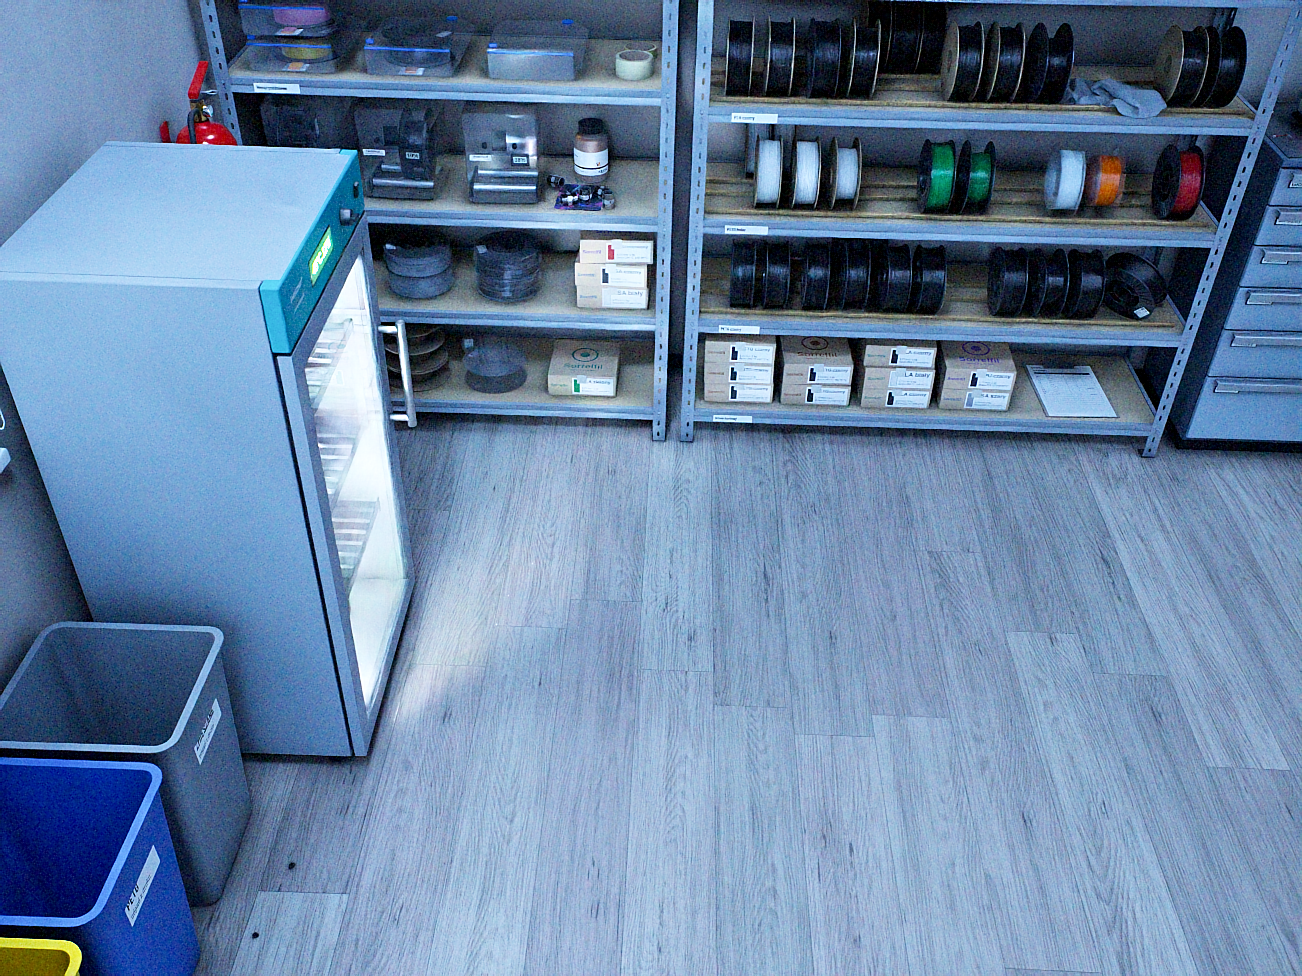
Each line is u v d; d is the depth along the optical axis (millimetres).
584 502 3621
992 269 3676
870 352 3720
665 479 3717
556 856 2641
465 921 2514
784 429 3940
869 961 2459
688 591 3319
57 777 2181
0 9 2271
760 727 2939
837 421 3806
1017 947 2490
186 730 2283
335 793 2765
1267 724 2978
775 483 3710
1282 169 3268
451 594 3294
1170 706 3018
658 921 2521
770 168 3358
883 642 3176
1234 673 3111
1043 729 2951
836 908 2552
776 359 4052
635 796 2771
